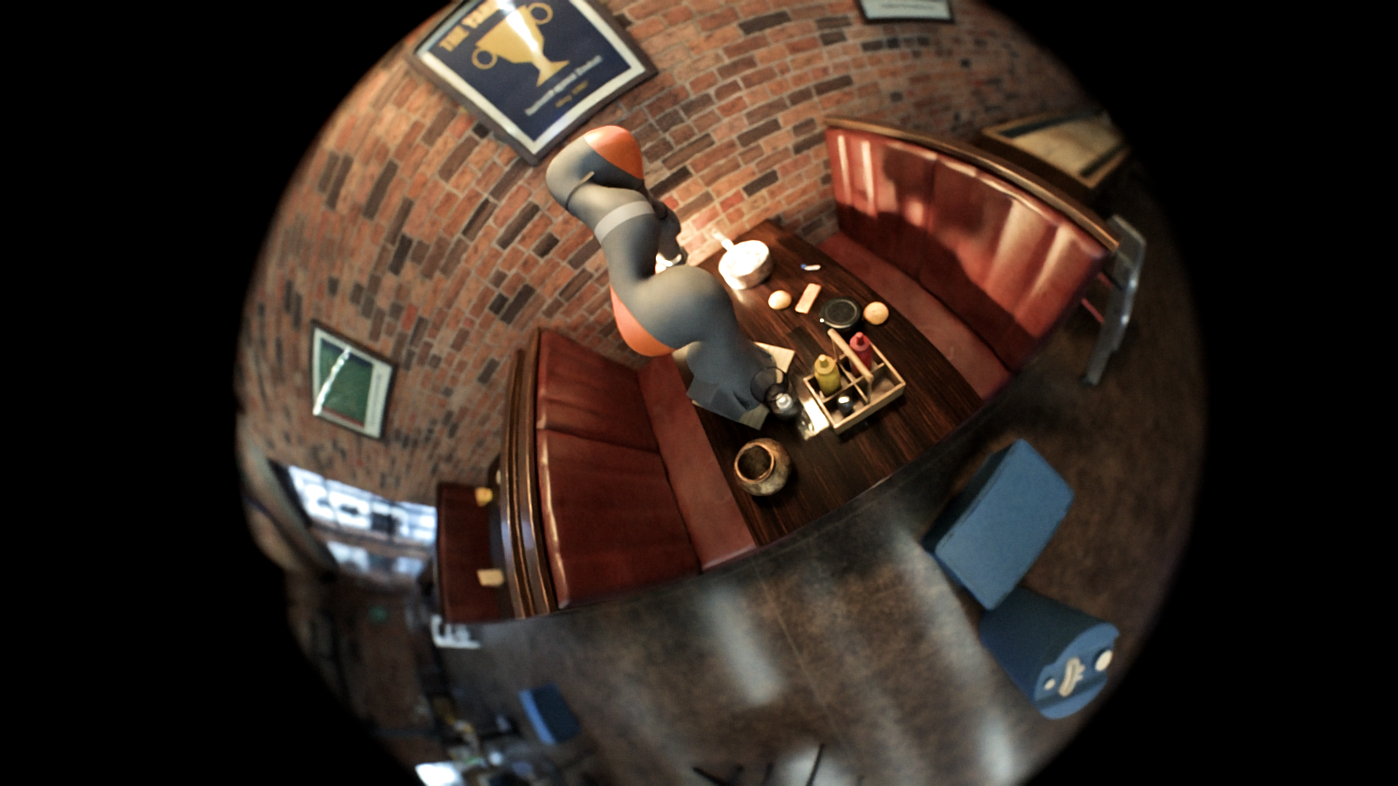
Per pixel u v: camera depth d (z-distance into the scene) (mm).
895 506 1133
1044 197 260
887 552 1071
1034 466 639
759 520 696
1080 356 747
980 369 765
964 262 657
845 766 571
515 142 483
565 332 1223
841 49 448
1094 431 625
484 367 1126
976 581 624
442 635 3410
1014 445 711
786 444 738
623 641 1479
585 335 1292
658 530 955
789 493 687
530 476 708
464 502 1637
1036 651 273
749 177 942
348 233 283
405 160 287
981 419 1039
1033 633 339
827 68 536
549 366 1015
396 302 623
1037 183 257
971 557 671
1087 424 663
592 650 1549
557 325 1172
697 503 1130
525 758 1203
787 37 410
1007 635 453
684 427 1298
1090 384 666
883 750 551
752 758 788
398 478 1274
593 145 364
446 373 1016
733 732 927
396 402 918
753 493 654
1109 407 577
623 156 412
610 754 1046
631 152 416
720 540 1024
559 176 392
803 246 963
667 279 485
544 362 1006
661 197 904
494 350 1091
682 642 1321
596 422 1055
